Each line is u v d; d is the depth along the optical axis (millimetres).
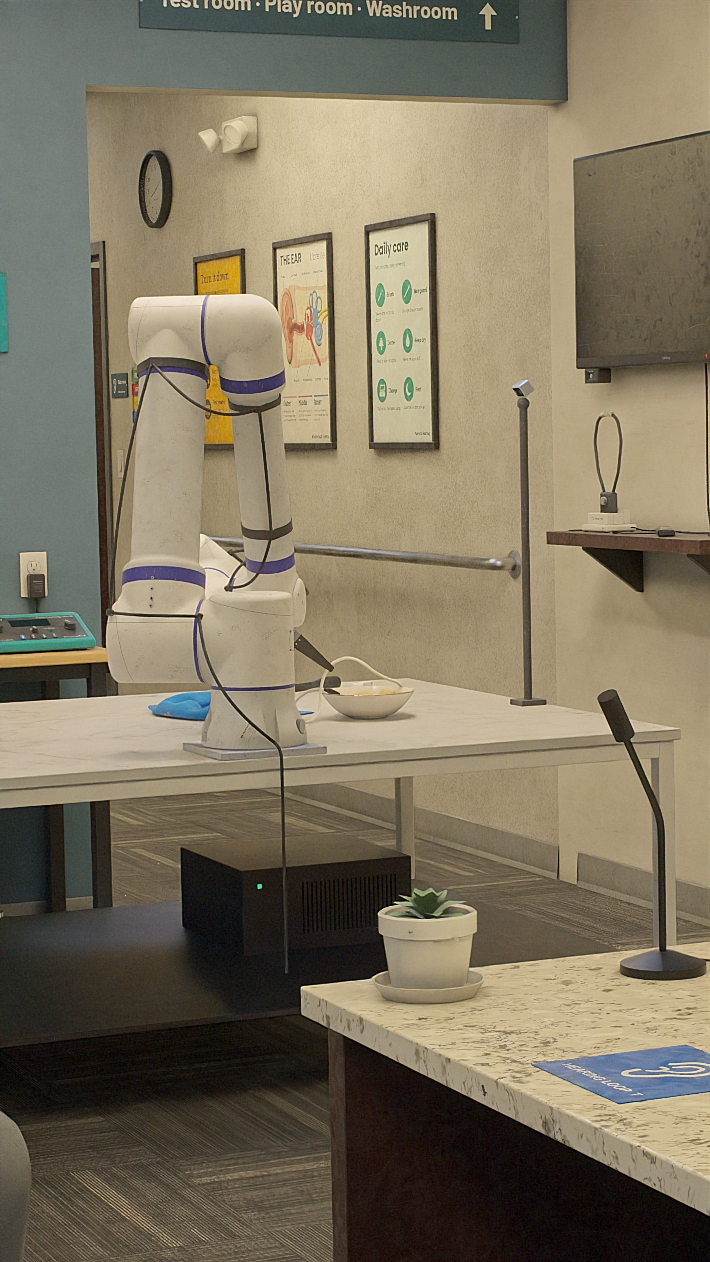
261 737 5013
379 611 8897
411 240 8511
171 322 5187
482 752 5172
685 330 6886
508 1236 2870
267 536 5341
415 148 8470
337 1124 2803
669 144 6914
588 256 7331
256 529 5346
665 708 7223
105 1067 5637
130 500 11130
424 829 8651
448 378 8335
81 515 7057
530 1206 2878
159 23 7057
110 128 11124
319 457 9294
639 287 7088
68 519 7043
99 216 11309
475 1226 2853
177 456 5138
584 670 7627
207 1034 5923
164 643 5045
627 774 7430
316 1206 4601
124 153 10981
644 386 7241
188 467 5145
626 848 7457
